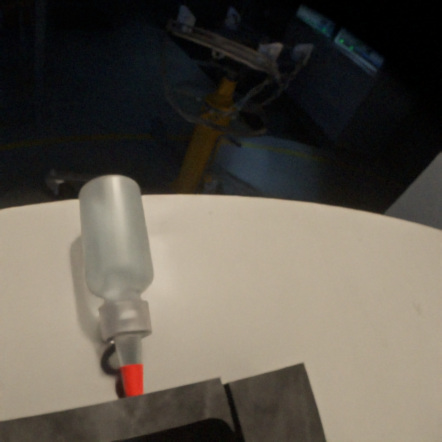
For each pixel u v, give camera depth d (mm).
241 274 166
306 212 195
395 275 194
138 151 1402
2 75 1594
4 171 1255
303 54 618
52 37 1945
